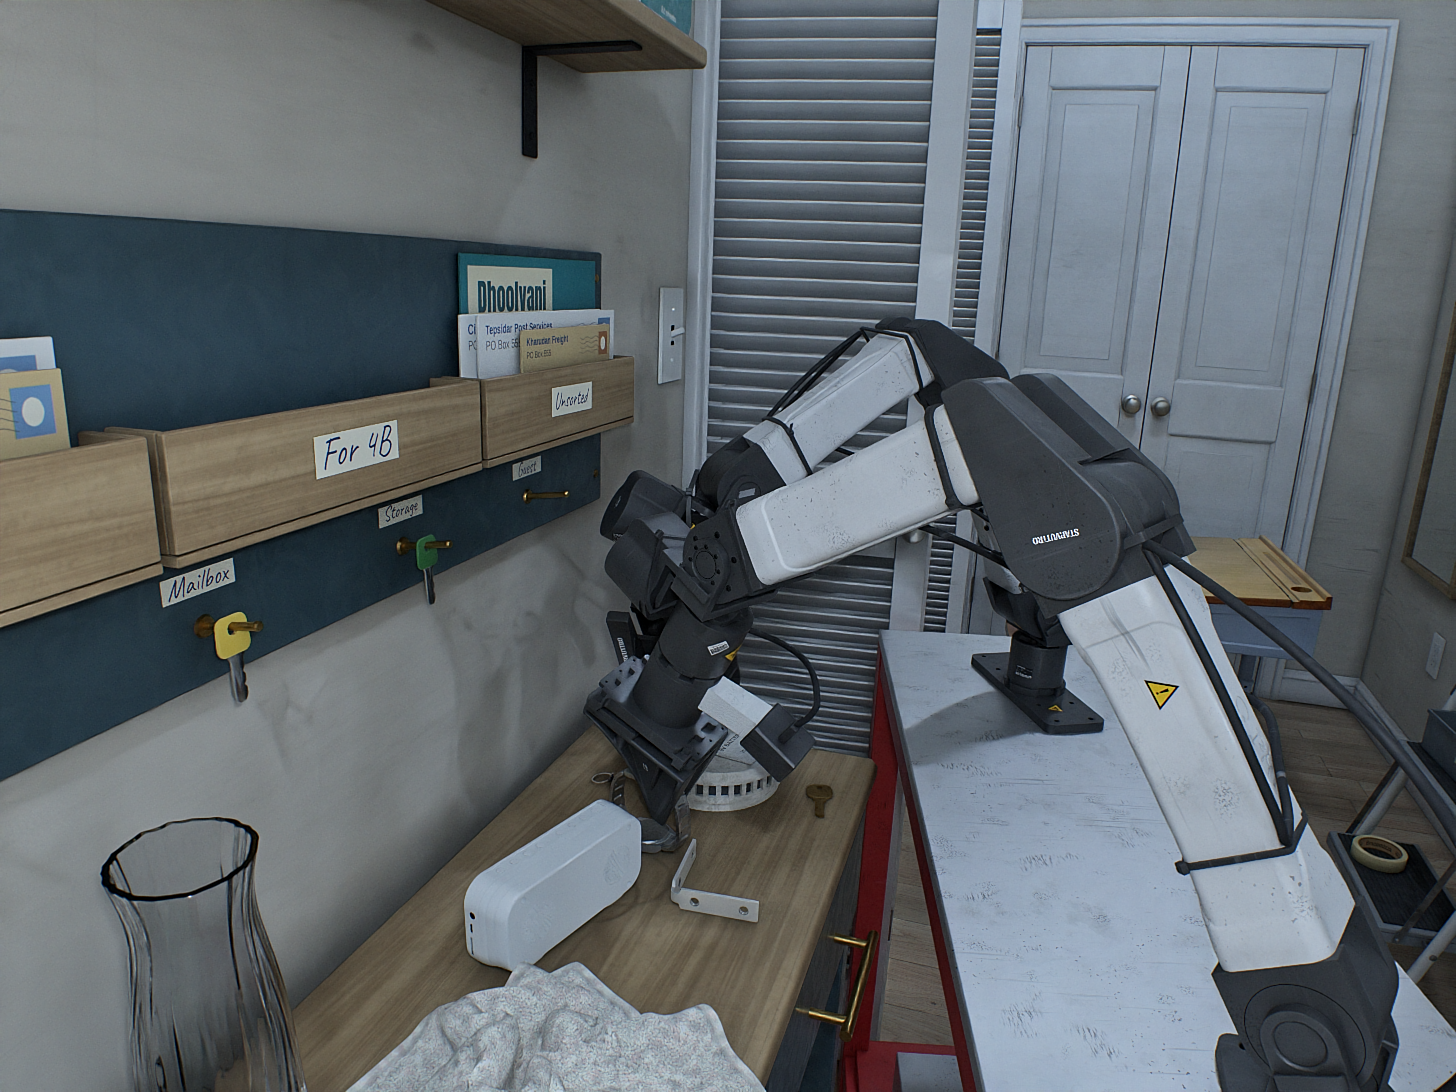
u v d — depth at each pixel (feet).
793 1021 2.177
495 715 2.807
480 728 2.732
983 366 2.955
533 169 2.648
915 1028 5.413
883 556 4.337
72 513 1.268
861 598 4.602
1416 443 9.057
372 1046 1.878
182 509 1.448
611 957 2.177
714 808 2.809
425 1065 1.821
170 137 1.524
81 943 1.527
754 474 2.871
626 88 3.148
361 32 1.921
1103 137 9.384
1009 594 3.305
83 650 1.445
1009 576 3.270
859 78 3.905
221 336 1.637
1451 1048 1.837
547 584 3.034
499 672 2.802
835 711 4.592
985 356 2.948
